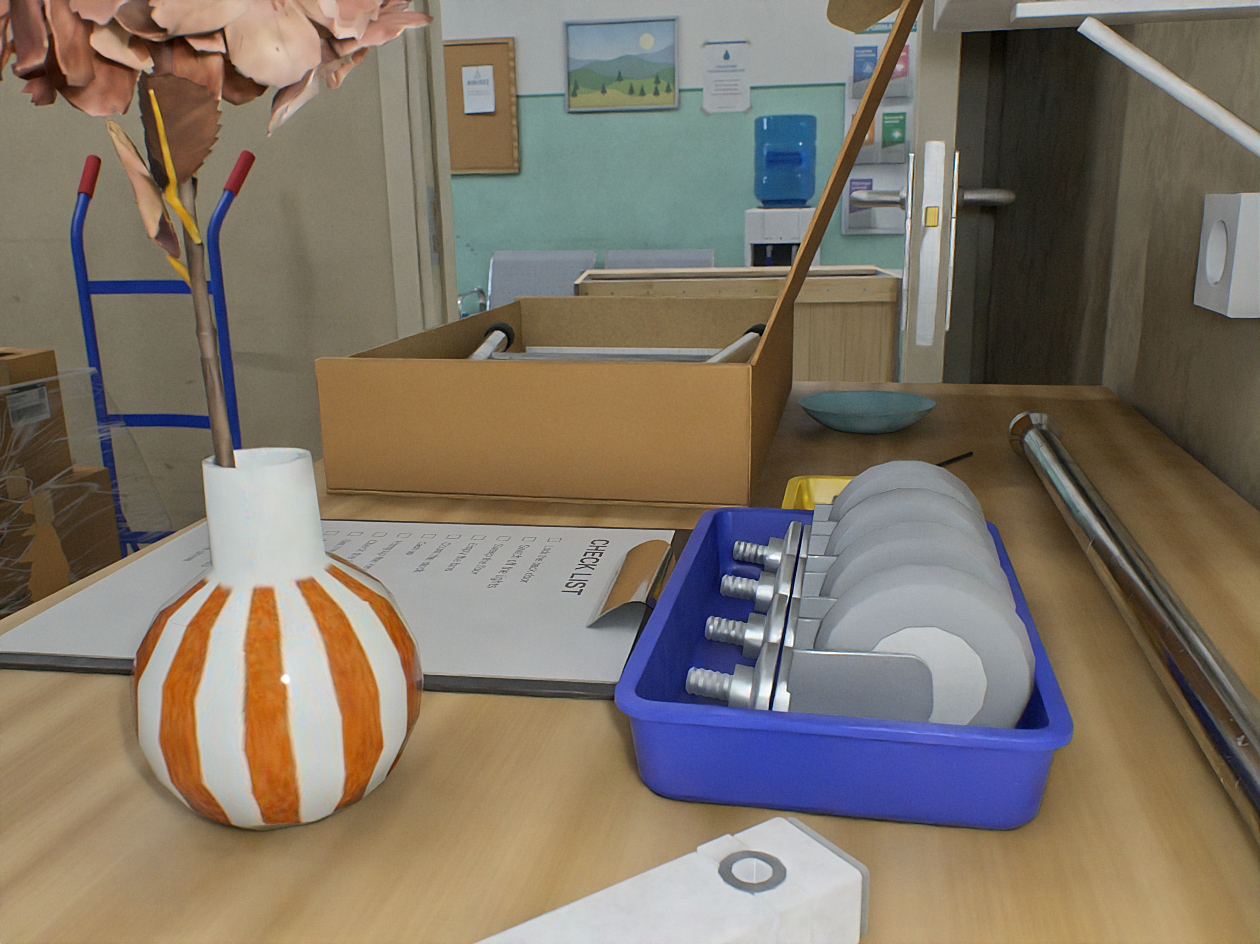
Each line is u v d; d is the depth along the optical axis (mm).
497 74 5025
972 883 326
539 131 5064
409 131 2389
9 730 432
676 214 5033
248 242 2543
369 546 637
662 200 5030
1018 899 318
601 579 575
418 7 2345
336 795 346
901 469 503
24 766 404
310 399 2615
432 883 331
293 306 2562
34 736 427
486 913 317
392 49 2349
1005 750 336
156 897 327
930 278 1207
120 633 515
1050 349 1509
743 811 366
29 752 415
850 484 514
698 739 358
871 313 3218
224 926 313
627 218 5084
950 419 974
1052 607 537
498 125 5084
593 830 357
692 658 469
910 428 941
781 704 372
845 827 356
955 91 1153
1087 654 483
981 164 2169
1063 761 394
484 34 5003
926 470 502
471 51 5023
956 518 451
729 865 297
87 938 309
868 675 365
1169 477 770
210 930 312
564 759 402
